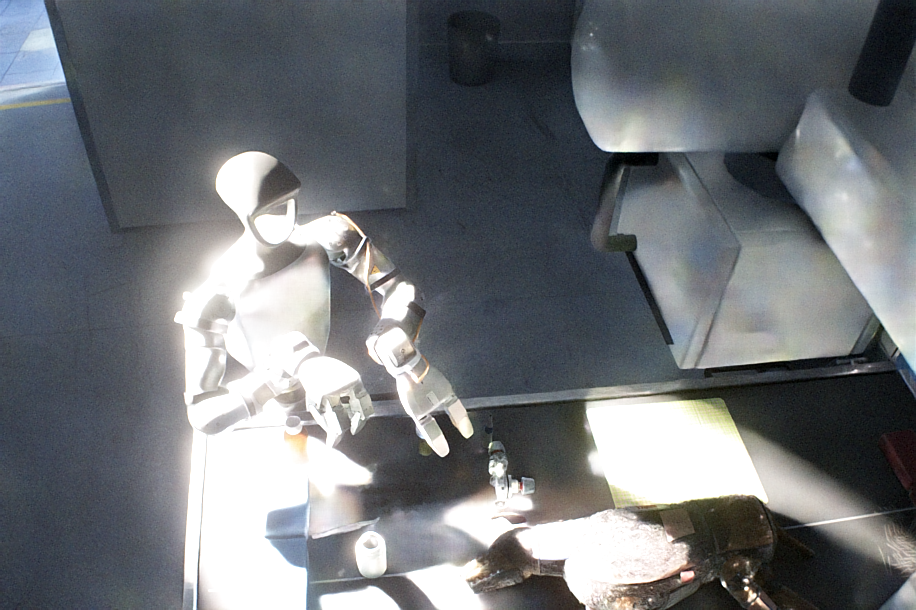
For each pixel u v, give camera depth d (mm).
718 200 755
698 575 1238
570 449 1524
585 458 1510
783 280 748
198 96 2828
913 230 527
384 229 3266
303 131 2995
